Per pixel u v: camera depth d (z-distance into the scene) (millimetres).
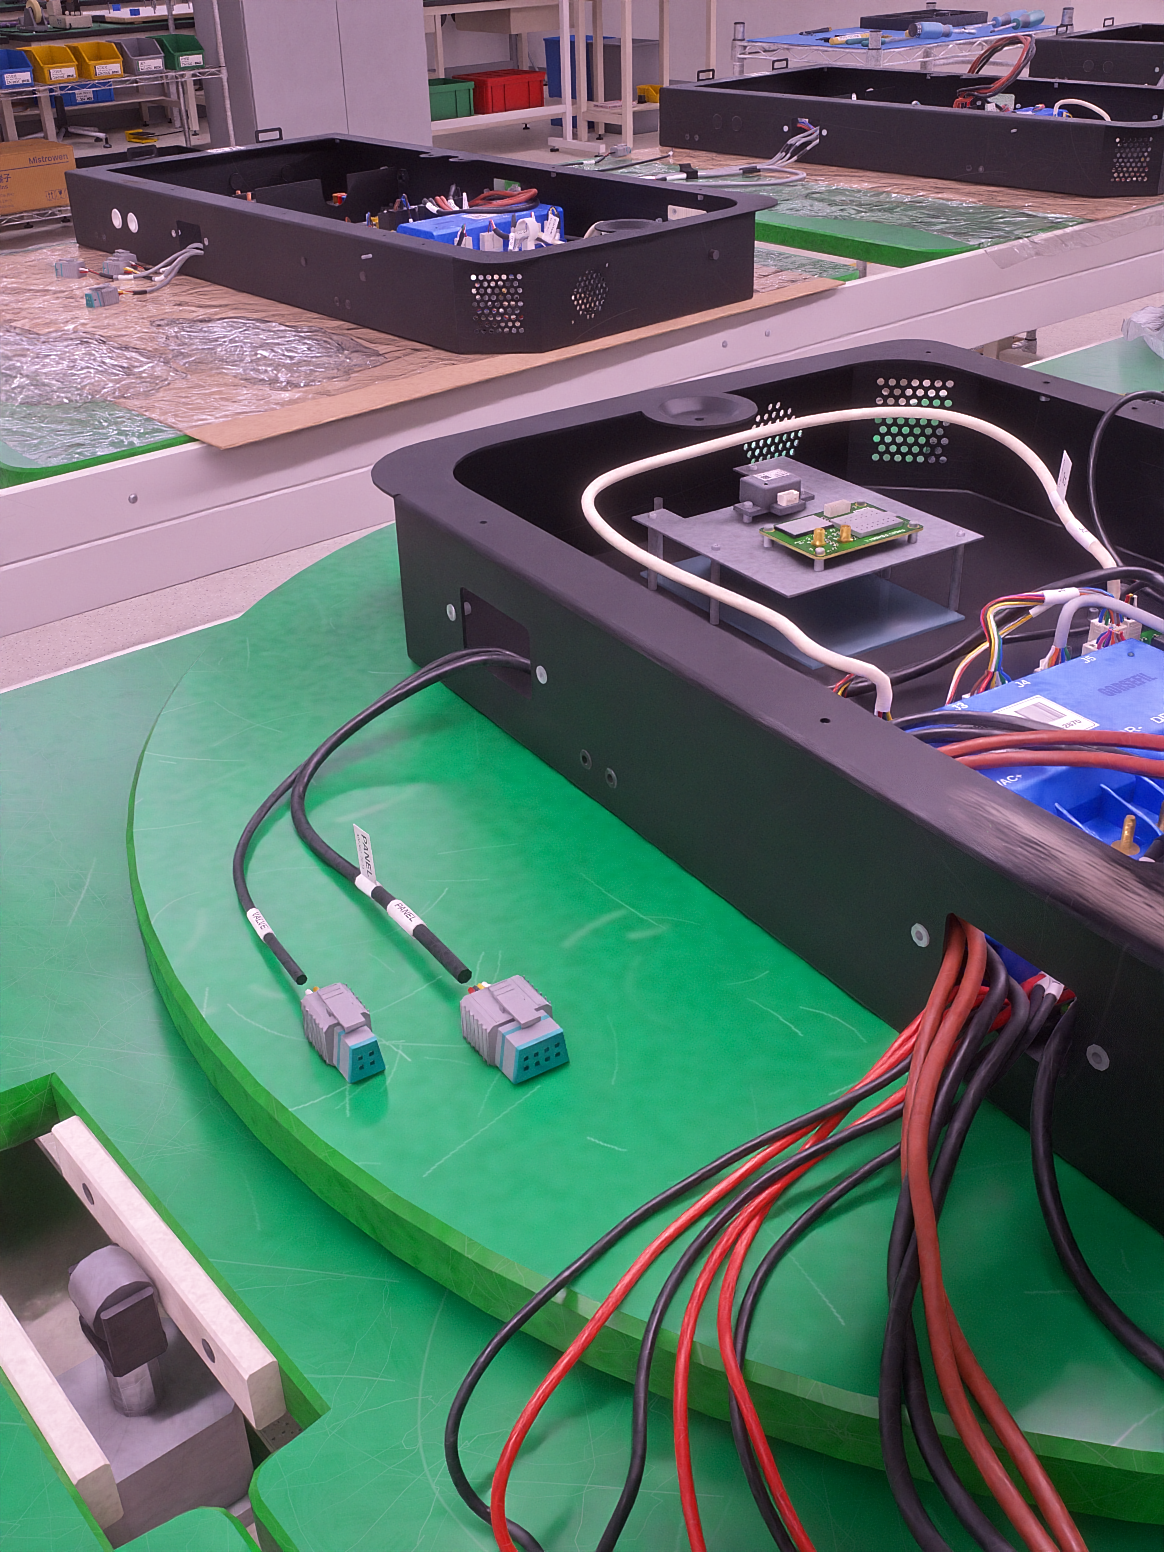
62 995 704
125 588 1423
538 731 782
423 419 1563
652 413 964
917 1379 453
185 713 850
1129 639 761
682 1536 465
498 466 958
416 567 851
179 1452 588
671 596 963
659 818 703
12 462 1372
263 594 3139
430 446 921
